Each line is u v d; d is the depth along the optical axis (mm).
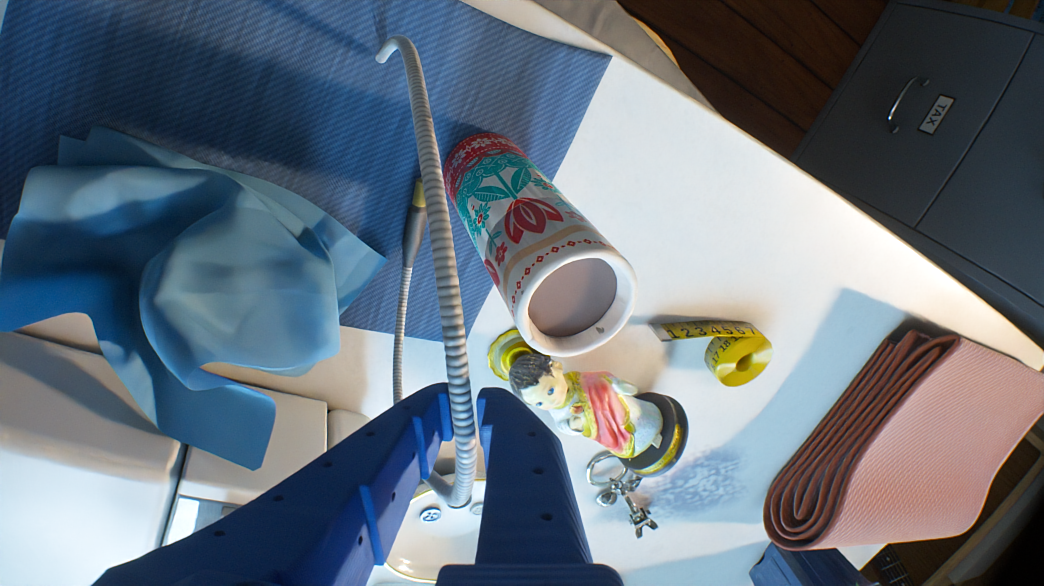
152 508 218
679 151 282
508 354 310
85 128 212
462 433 109
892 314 388
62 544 218
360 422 292
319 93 228
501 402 103
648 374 351
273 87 222
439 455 342
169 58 209
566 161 270
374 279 274
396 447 92
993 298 913
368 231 262
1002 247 784
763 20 1072
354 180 249
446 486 144
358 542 82
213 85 217
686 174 289
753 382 381
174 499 224
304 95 227
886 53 1087
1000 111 842
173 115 219
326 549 71
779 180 305
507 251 174
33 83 200
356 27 220
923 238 910
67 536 216
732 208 306
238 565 63
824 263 344
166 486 216
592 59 248
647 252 307
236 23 209
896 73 1053
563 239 162
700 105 273
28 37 192
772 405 400
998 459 497
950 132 919
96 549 223
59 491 204
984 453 478
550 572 51
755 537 494
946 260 862
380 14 219
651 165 282
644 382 354
